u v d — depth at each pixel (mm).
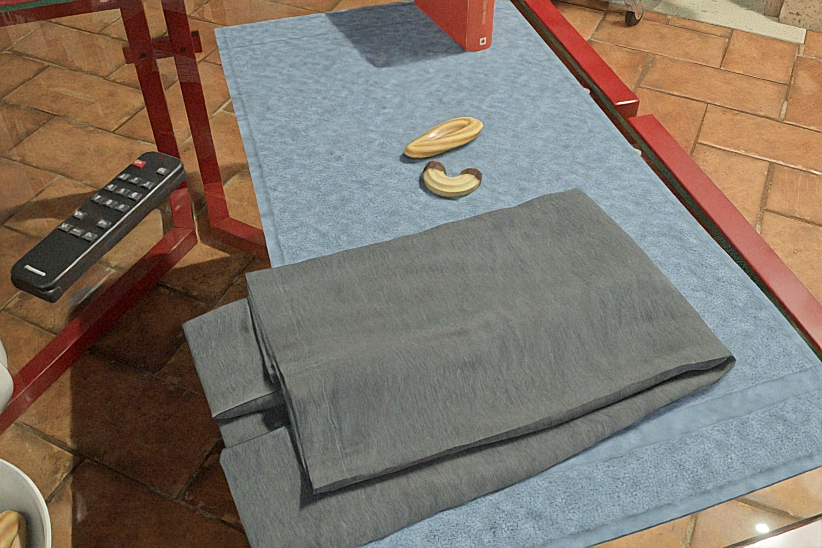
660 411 550
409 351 551
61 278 618
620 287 600
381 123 789
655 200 708
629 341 580
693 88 1520
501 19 939
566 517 494
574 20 1705
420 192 714
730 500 505
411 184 722
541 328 573
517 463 512
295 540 478
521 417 530
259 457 520
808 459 522
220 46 894
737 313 614
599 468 518
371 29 921
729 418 546
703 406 553
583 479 513
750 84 1533
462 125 769
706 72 1562
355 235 674
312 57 877
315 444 519
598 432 525
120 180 700
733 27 1691
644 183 725
